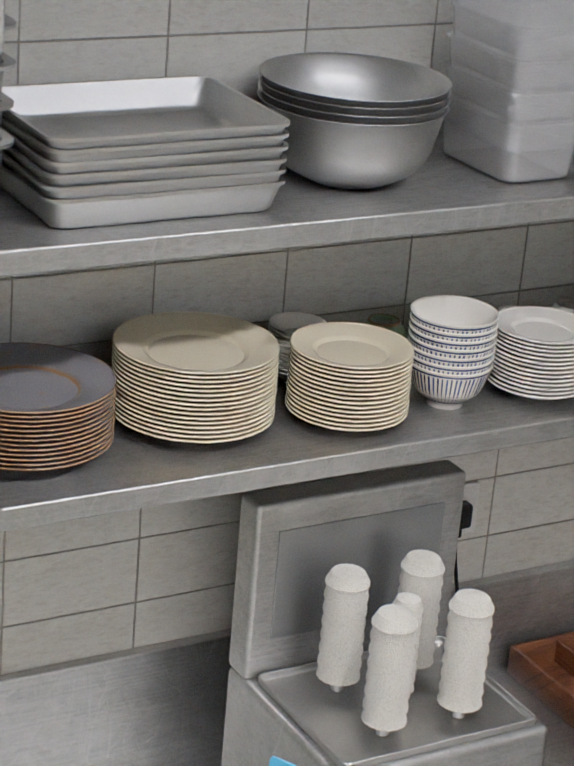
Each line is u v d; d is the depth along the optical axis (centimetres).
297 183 250.2
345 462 252.5
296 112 241.7
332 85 260.1
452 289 289.7
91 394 240.9
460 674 261.5
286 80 256.4
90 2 245.5
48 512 233.6
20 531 269.2
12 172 231.3
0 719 276.3
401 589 270.5
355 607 263.1
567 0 280.4
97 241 223.6
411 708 267.9
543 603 319.6
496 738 263.5
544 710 309.4
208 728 295.2
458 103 277.9
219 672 292.3
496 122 280.5
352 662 266.7
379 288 283.2
